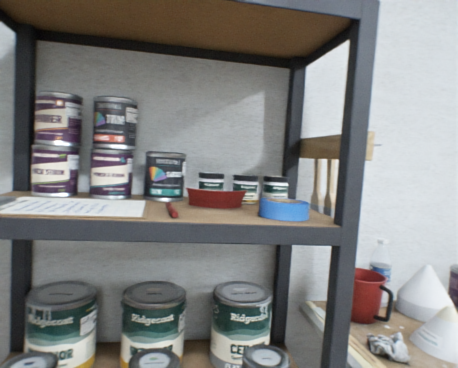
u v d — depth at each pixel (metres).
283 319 1.082
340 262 0.701
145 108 1.014
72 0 0.729
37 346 0.821
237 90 1.055
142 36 0.929
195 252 1.077
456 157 1.204
